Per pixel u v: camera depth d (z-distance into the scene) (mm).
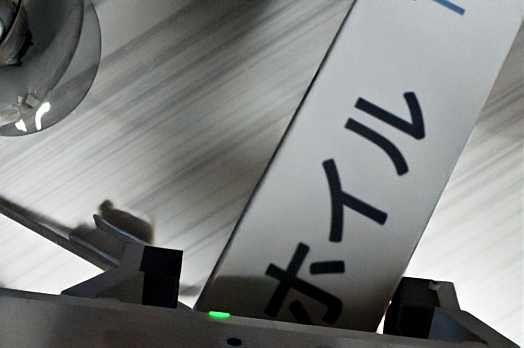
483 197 557
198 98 570
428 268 562
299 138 287
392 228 284
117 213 577
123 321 239
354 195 285
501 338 262
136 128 574
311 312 279
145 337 235
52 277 583
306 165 286
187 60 569
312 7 561
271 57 564
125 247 290
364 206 285
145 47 571
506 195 556
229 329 240
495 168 556
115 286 270
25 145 580
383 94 291
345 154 287
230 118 568
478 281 560
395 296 287
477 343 258
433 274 562
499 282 559
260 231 283
